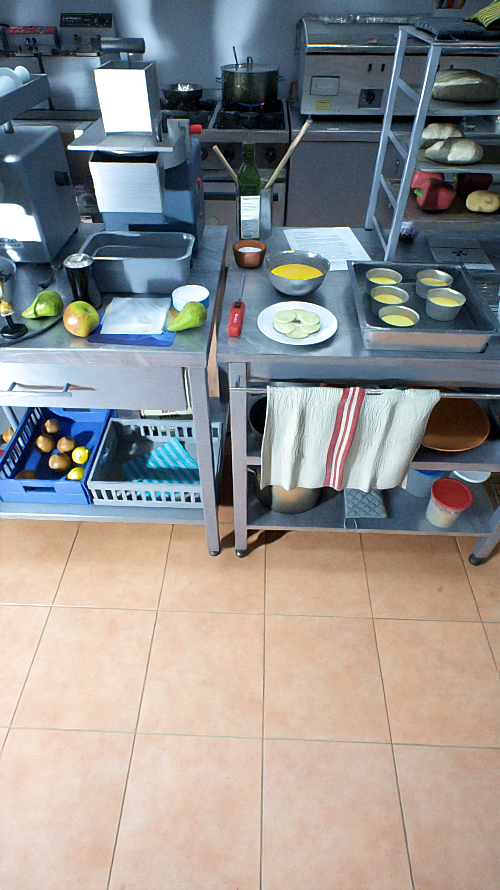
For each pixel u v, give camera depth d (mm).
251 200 1240
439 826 1125
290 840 1106
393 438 1102
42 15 2682
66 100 2553
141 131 1031
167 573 1590
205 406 1141
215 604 1514
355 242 1390
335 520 1503
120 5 2640
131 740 1247
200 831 1117
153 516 1511
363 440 1114
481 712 1298
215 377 2346
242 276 1206
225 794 1167
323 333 1029
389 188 1253
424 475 1480
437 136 1171
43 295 1050
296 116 2546
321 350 1001
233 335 1033
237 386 1034
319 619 1480
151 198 1045
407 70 2223
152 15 2665
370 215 1419
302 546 1666
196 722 1278
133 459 1668
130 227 1243
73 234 1425
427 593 1543
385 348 993
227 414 1857
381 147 1291
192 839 1107
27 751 1229
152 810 1145
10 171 1093
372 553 1647
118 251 1214
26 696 1322
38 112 2558
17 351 1008
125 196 1044
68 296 1159
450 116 2561
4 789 1172
